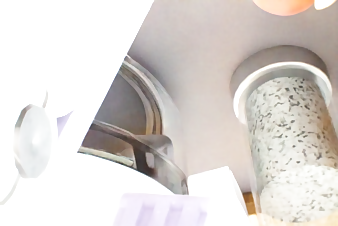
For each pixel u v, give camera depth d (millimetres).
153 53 394
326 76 396
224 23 383
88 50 80
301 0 246
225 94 417
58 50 75
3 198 65
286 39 393
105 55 83
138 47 390
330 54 402
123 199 129
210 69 404
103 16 83
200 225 122
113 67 87
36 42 74
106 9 84
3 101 64
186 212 124
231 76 408
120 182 318
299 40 394
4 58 71
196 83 410
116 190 314
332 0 246
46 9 77
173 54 395
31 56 73
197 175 348
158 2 372
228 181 339
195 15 379
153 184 324
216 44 392
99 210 304
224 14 380
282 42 394
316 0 243
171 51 394
